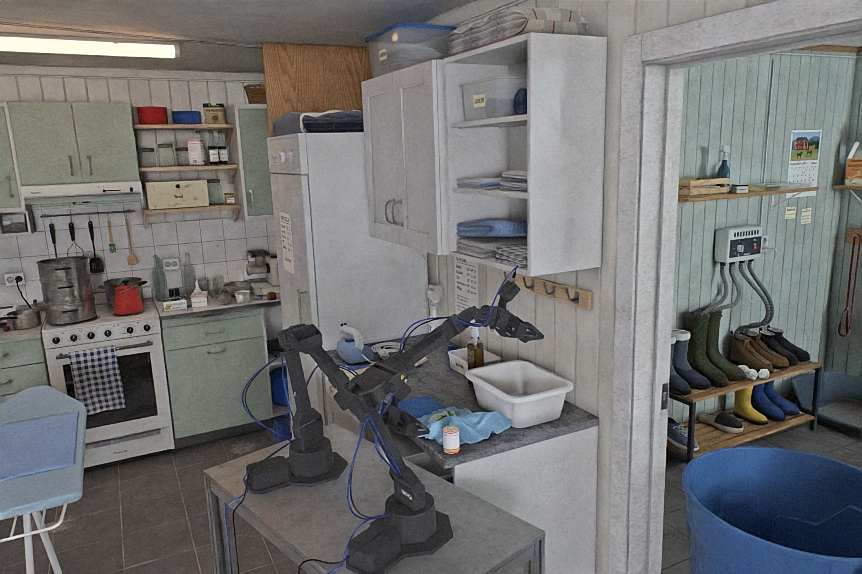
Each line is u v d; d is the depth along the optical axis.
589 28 1.979
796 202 4.140
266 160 4.215
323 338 2.990
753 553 1.693
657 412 2.046
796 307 4.331
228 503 1.861
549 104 1.859
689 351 3.778
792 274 4.250
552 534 2.159
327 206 2.891
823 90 4.071
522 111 2.003
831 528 2.084
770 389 4.128
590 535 2.244
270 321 4.692
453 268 2.964
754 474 2.183
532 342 2.462
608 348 2.079
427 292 3.101
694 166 3.664
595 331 2.126
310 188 2.841
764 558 1.674
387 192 2.756
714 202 3.791
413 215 2.550
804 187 3.793
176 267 4.302
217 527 1.984
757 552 1.684
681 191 3.416
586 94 1.914
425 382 2.542
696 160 3.666
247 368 4.103
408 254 3.120
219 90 4.286
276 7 2.487
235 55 3.605
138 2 2.354
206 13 2.557
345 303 3.011
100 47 3.007
